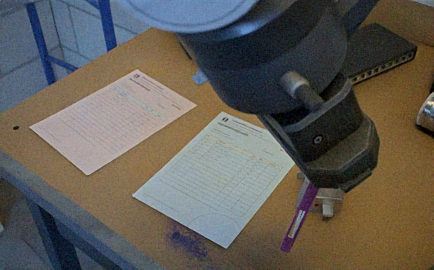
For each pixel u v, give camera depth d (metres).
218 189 0.668
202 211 0.639
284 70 0.264
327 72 0.281
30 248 1.682
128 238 0.610
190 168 0.697
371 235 0.610
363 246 0.598
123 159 0.712
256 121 0.772
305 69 0.270
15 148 0.732
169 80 0.855
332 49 0.277
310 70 0.272
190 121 0.773
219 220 0.628
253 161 0.706
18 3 0.251
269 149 0.724
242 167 0.698
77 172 0.694
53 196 0.661
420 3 0.897
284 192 0.663
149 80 0.854
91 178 0.685
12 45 1.717
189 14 0.207
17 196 1.855
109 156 0.716
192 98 0.817
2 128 0.765
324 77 0.282
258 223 0.625
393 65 0.866
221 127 0.761
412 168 0.694
